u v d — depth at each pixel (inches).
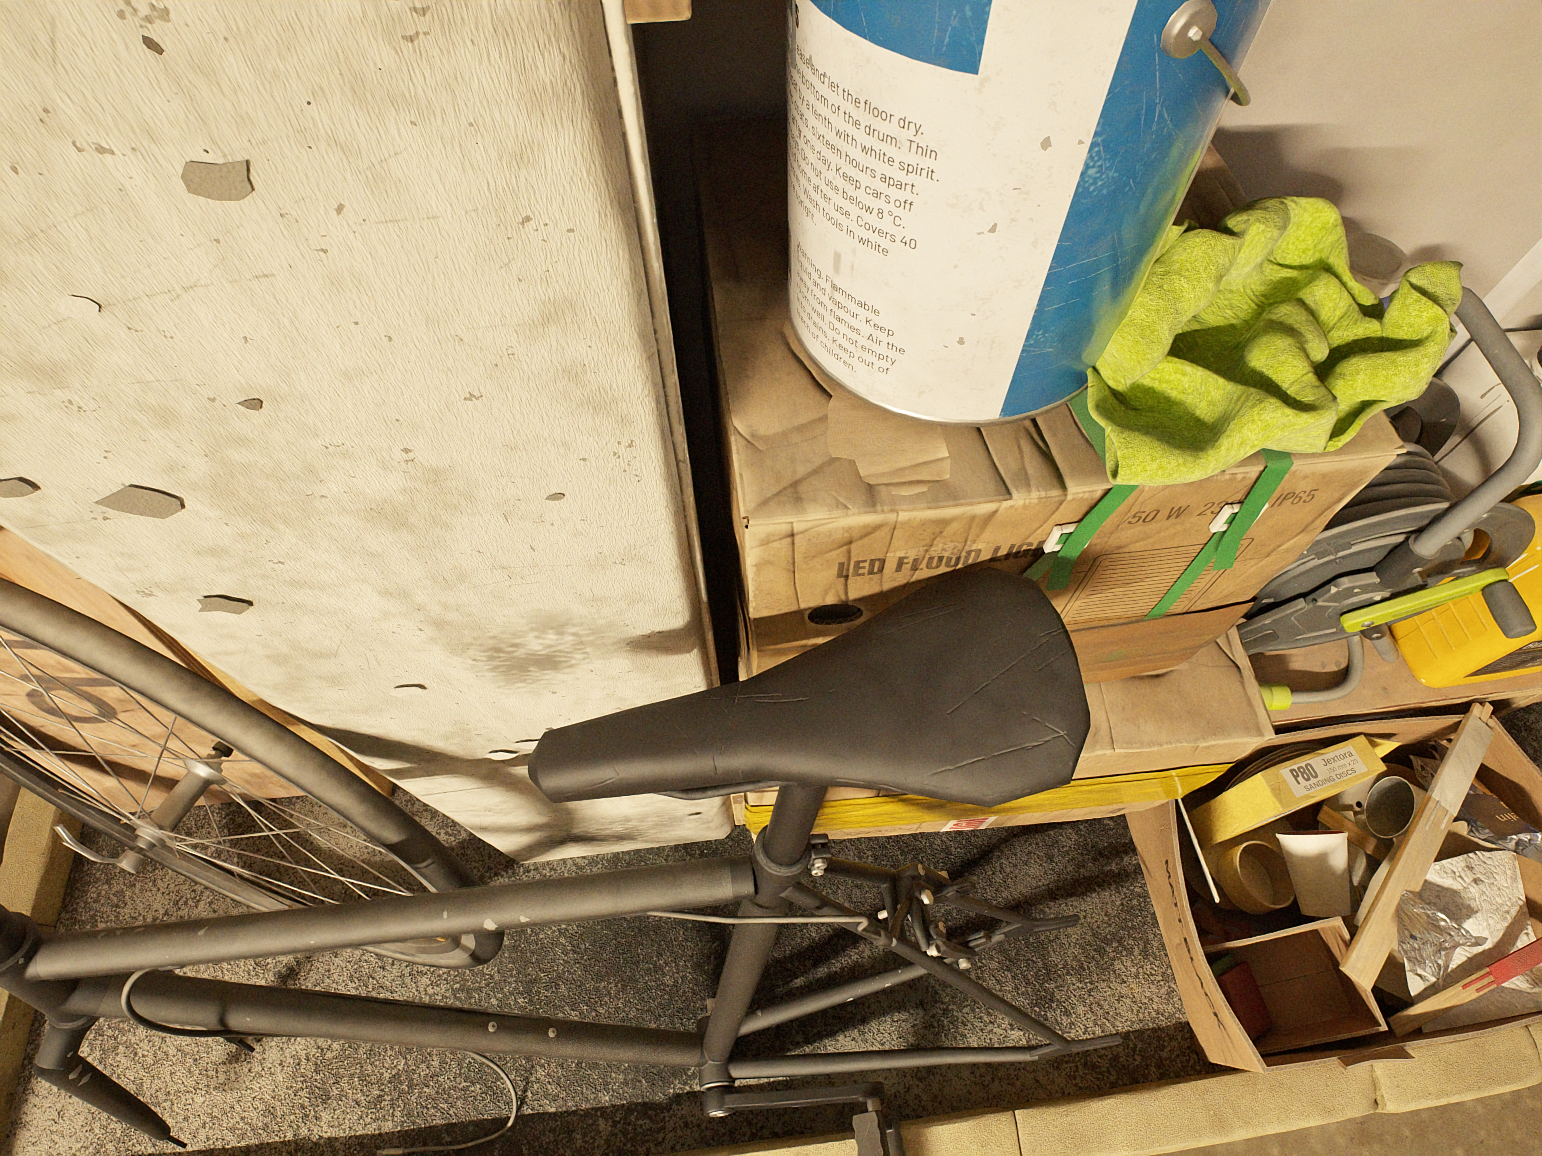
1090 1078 36.88
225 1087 36.39
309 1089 36.42
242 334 10.28
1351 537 27.78
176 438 11.79
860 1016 38.13
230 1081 36.51
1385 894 34.07
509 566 16.01
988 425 15.94
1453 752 36.47
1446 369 34.97
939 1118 35.14
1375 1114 36.88
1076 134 10.66
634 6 8.16
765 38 20.59
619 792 16.33
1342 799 39.98
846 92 11.46
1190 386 15.69
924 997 38.53
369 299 10.08
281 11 7.19
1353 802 39.92
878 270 13.50
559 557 15.93
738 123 21.07
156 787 40.47
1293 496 17.02
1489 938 34.94
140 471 12.34
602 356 11.45
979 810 30.52
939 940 24.52
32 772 34.79
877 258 13.32
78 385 10.67
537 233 9.58
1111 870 41.38
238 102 7.81
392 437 12.35
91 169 8.16
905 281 13.37
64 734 35.76
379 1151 35.12
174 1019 24.21
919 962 25.18
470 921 21.40
